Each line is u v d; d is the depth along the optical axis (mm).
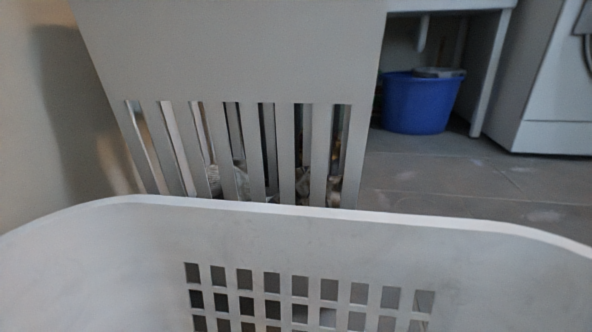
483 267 259
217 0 267
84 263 300
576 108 912
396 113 1253
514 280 253
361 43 265
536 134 972
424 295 489
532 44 930
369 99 290
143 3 279
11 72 287
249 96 310
